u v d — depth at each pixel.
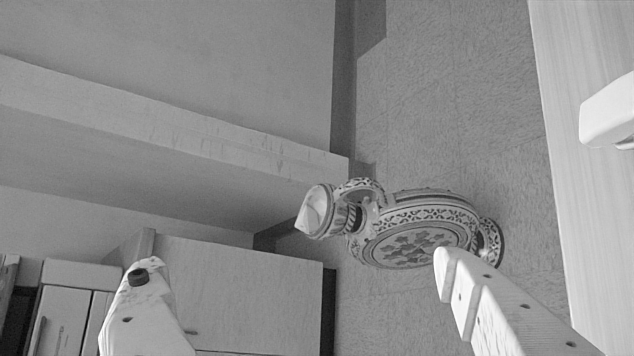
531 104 1.198
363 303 1.573
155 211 1.926
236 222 2.012
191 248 1.424
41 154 1.437
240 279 1.474
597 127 0.225
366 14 1.984
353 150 1.825
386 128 1.687
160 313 0.084
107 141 1.325
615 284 0.229
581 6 0.279
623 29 0.254
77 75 1.388
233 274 1.467
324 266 1.817
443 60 1.515
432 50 1.572
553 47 0.289
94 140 1.323
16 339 1.505
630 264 0.225
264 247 2.179
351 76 1.938
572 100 0.270
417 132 1.542
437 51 1.550
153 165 1.471
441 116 1.464
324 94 1.844
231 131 1.451
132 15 1.530
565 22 0.286
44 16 1.388
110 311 0.086
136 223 1.928
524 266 1.111
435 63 1.544
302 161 1.554
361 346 1.532
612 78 0.253
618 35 0.256
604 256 0.236
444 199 1.015
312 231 1.026
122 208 1.913
